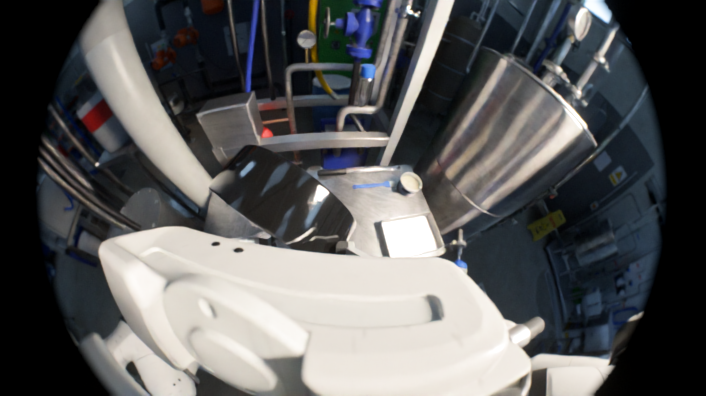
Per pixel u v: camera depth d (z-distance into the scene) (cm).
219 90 186.3
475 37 128.3
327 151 89.5
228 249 7.4
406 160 210.7
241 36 123.9
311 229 11.3
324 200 12.1
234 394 53.6
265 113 232.5
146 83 20.8
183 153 45.0
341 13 111.0
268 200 10.1
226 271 5.5
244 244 8.4
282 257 7.8
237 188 9.9
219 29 113.8
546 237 175.4
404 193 66.7
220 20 104.4
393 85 243.0
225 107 43.5
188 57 123.0
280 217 10.2
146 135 27.5
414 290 5.8
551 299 114.2
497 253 152.7
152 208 35.8
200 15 85.6
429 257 9.0
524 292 124.5
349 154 94.9
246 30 120.4
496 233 168.0
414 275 7.0
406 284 6.3
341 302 5.4
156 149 33.0
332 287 5.9
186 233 7.8
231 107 43.4
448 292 5.4
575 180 133.2
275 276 6.1
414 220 62.5
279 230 10.0
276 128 214.2
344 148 90.0
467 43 138.9
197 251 6.3
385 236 54.2
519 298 120.7
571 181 141.4
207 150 179.1
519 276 136.7
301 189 11.2
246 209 9.5
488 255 150.5
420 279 6.6
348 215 14.1
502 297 122.8
